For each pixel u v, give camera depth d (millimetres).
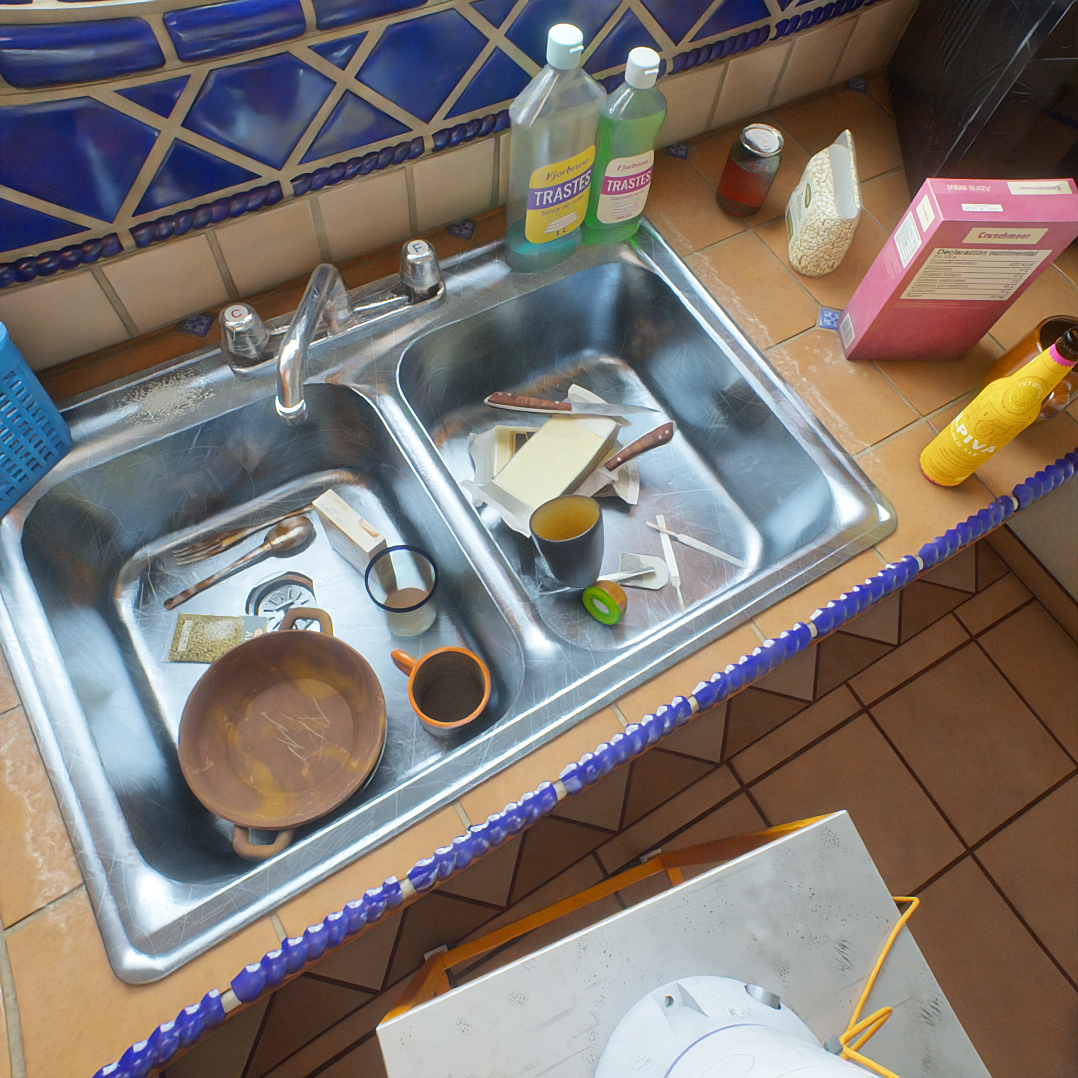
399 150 834
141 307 825
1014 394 742
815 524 877
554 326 1015
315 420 902
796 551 818
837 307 975
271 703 837
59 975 604
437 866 657
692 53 950
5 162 651
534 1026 624
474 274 937
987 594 1868
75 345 818
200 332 866
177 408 818
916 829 1615
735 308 958
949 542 844
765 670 767
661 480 1034
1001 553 1902
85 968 606
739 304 962
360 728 827
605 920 669
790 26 1003
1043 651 1818
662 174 1047
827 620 788
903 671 1763
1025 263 807
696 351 969
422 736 861
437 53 768
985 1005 1491
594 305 1023
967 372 951
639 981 645
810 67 1096
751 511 1007
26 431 732
